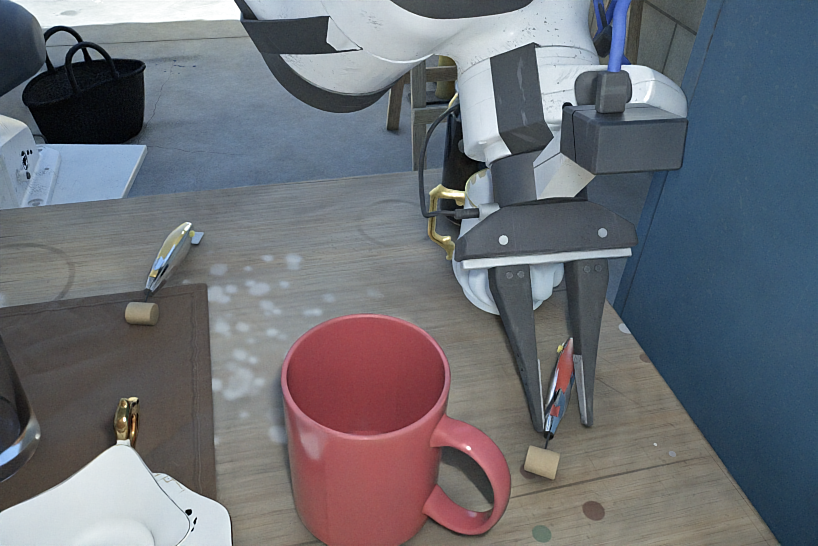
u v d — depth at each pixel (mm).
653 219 546
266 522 372
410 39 377
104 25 3245
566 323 505
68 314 488
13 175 783
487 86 403
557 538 372
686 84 489
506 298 411
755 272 442
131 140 2414
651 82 357
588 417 418
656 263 549
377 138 2498
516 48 391
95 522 334
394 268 547
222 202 609
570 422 434
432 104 2731
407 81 2396
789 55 394
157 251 551
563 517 382
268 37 435
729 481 405
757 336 447
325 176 2281
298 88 455
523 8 388
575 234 413
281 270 539
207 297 508
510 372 465
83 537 331
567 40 395
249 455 405
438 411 314
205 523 359
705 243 487
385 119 2617
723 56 446
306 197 620
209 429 416
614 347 488
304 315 500
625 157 296
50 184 841
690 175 494
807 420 414
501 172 416
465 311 511
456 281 537
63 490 322
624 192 2281
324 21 390
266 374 455
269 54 452
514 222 409
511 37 395
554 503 389
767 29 407
